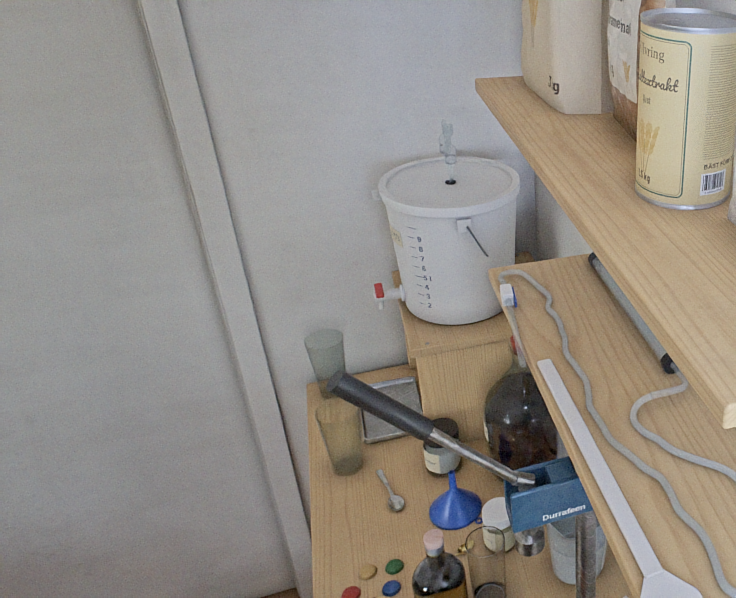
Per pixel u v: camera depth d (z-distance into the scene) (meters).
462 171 1.581
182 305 1.677
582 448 0.875
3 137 1.405
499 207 1.479
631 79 0.825
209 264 1.633
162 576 1.969
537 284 1.214
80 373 1.653
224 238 1.564
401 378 1.797
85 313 1.602
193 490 1.894
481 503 1.489
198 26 1.387
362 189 1.649
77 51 1.392
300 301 1.706
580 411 0.944
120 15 1.394
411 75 1.583
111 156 1.491
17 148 1.421
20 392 1.620
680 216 0.713
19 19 1.337
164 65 1.383
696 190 0.720
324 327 1.759
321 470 1.542
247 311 1.654
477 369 1.562
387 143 1.626
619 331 1.107
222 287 1.608
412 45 1.557
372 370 1.862
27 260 1.512
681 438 0.910
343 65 1.519
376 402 0.859
